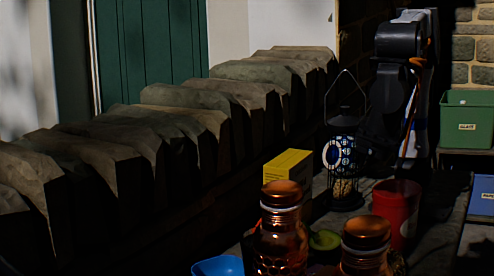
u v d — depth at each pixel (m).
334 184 1.139
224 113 1.057
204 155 0.980
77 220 0.725
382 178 1.260
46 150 0.826
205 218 0.972
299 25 1.692
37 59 2.505
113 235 0.792
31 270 0.630
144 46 2.428
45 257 0.666
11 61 2.646
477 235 2.098
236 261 0.863
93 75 2.603
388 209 0.879
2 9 2.662
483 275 1.780
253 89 1.203
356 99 1.763
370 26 1.894
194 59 2.267
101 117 1.038
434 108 2.621
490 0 2.483
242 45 1.823
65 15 2.516
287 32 1.719
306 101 1.387
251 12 1.793
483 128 2.194
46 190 0.658
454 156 2.628
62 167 0.735
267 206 0.619
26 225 0.632
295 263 0.605
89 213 0.755
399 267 0.773
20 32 2.575
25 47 2.558
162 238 0.872
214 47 1.891
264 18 1.766
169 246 0.865
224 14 1.857
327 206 1.114
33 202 0.665
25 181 0.669
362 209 1.095
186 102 1.128
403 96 0.715
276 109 1.250
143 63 2.439
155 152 0.840
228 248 0.986
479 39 2.537
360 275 0.483
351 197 1.105
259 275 0.618
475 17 2.546
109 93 2.587
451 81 2.639
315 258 0.903
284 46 1.710
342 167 1.174
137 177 0.820
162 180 0.885
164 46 2.359
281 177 0.990
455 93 2.530
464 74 2.591
